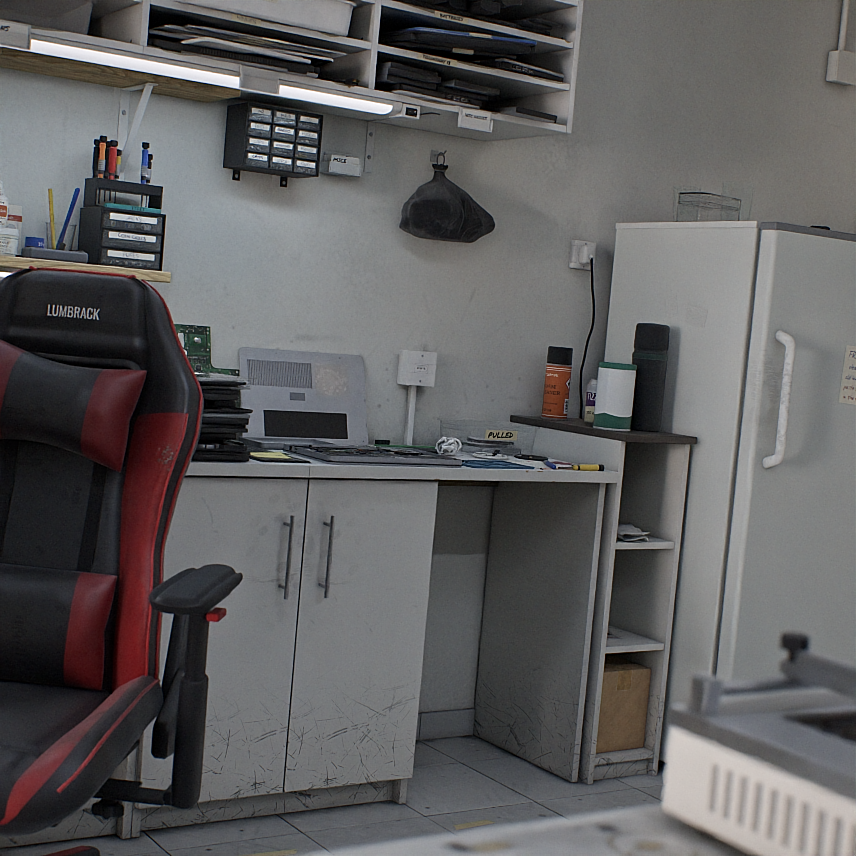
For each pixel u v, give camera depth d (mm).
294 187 3399
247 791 2995
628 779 3567
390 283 3568
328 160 3403
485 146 3677
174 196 3240
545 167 3785
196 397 2445
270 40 2922
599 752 3554
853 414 3592
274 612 2985
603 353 3956
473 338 3718
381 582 3119
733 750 793
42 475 2474
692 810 817
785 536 3506
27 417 2398
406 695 3185
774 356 3422
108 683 2411
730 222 3500
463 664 3810
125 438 2434
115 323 2495
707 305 3557
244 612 2948
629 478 3721
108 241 3155
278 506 2965
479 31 3274
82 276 2508
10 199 3044
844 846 726
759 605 3483
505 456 3495
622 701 3580
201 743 2187
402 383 3585
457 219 3489
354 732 3122
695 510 3566
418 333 3627
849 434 3592
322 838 2981
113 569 2436
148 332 2485
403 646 3168
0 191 2953
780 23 4184
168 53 2843
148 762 2867
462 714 3812
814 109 4295
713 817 803
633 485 3707
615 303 3840
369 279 3534
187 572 2226
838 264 3507
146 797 2185
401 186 3556
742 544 3437
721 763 800
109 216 3150
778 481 3474
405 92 3123
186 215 3260
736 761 790
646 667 3629
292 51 2978
